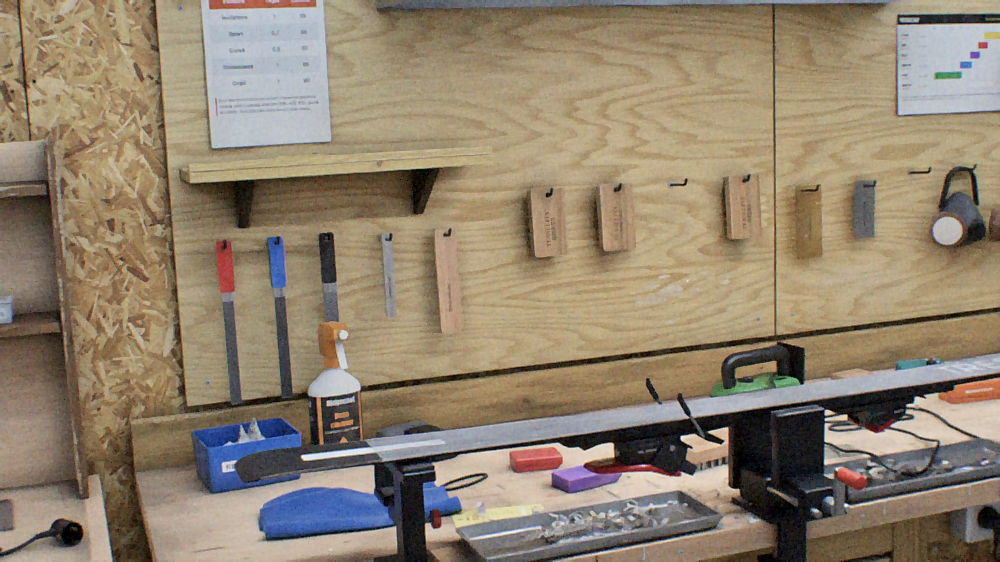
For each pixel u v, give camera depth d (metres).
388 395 2.290
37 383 2.074
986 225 2.744
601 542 1.715
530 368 2.426
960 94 2.665
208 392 2.193
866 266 2.645
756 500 1.839
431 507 1.866
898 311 2.691
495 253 2.347
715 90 2.462
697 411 1.766
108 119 2.091
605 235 2.361
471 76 2.283
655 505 1.876
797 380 2.384
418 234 2.289
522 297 2.378
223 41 2.116
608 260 2.431
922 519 2.029
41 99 2.049
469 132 2.296
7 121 2.036
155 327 2.166
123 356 2.153
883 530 2.006
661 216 2.458
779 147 2.531
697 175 2.473
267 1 2.134
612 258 2.433
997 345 2.777
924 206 2.678
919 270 2.696
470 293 2.340
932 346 2.712
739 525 1.792
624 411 1.779
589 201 2.399
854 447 2.136
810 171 2.564
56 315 2.023
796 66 2.519
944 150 2.676
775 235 2.558
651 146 2.429
